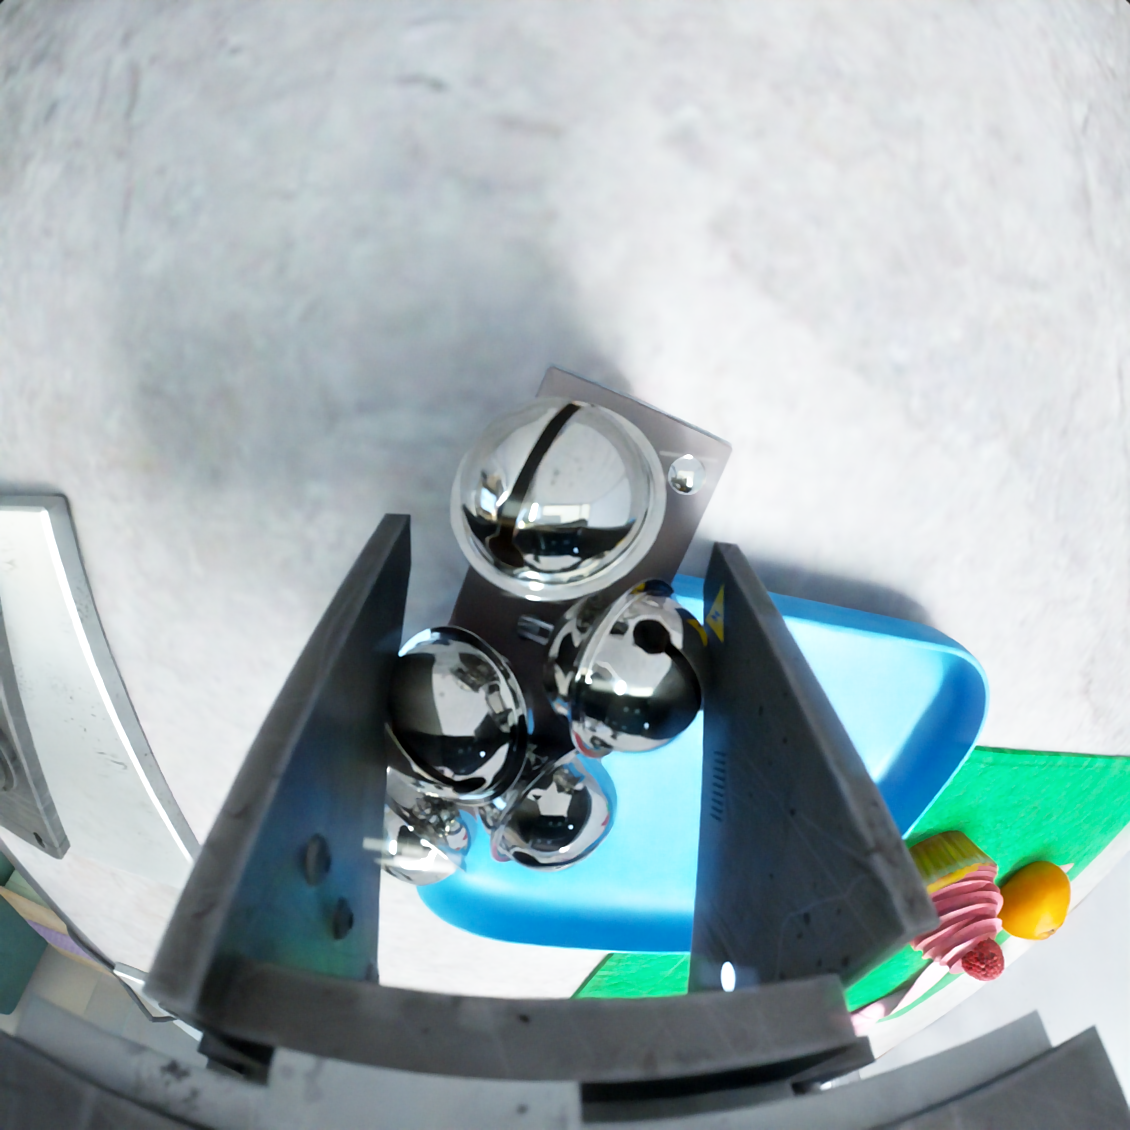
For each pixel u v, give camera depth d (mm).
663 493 79
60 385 112
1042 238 103
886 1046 531
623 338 119
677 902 214
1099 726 203
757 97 92
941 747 160
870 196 102
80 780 169
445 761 80
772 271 112
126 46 71
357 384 121
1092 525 146
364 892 70
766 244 109
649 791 180
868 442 132
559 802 96
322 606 148
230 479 129
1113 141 84
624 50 87
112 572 139
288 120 90
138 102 80
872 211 104
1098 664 180
